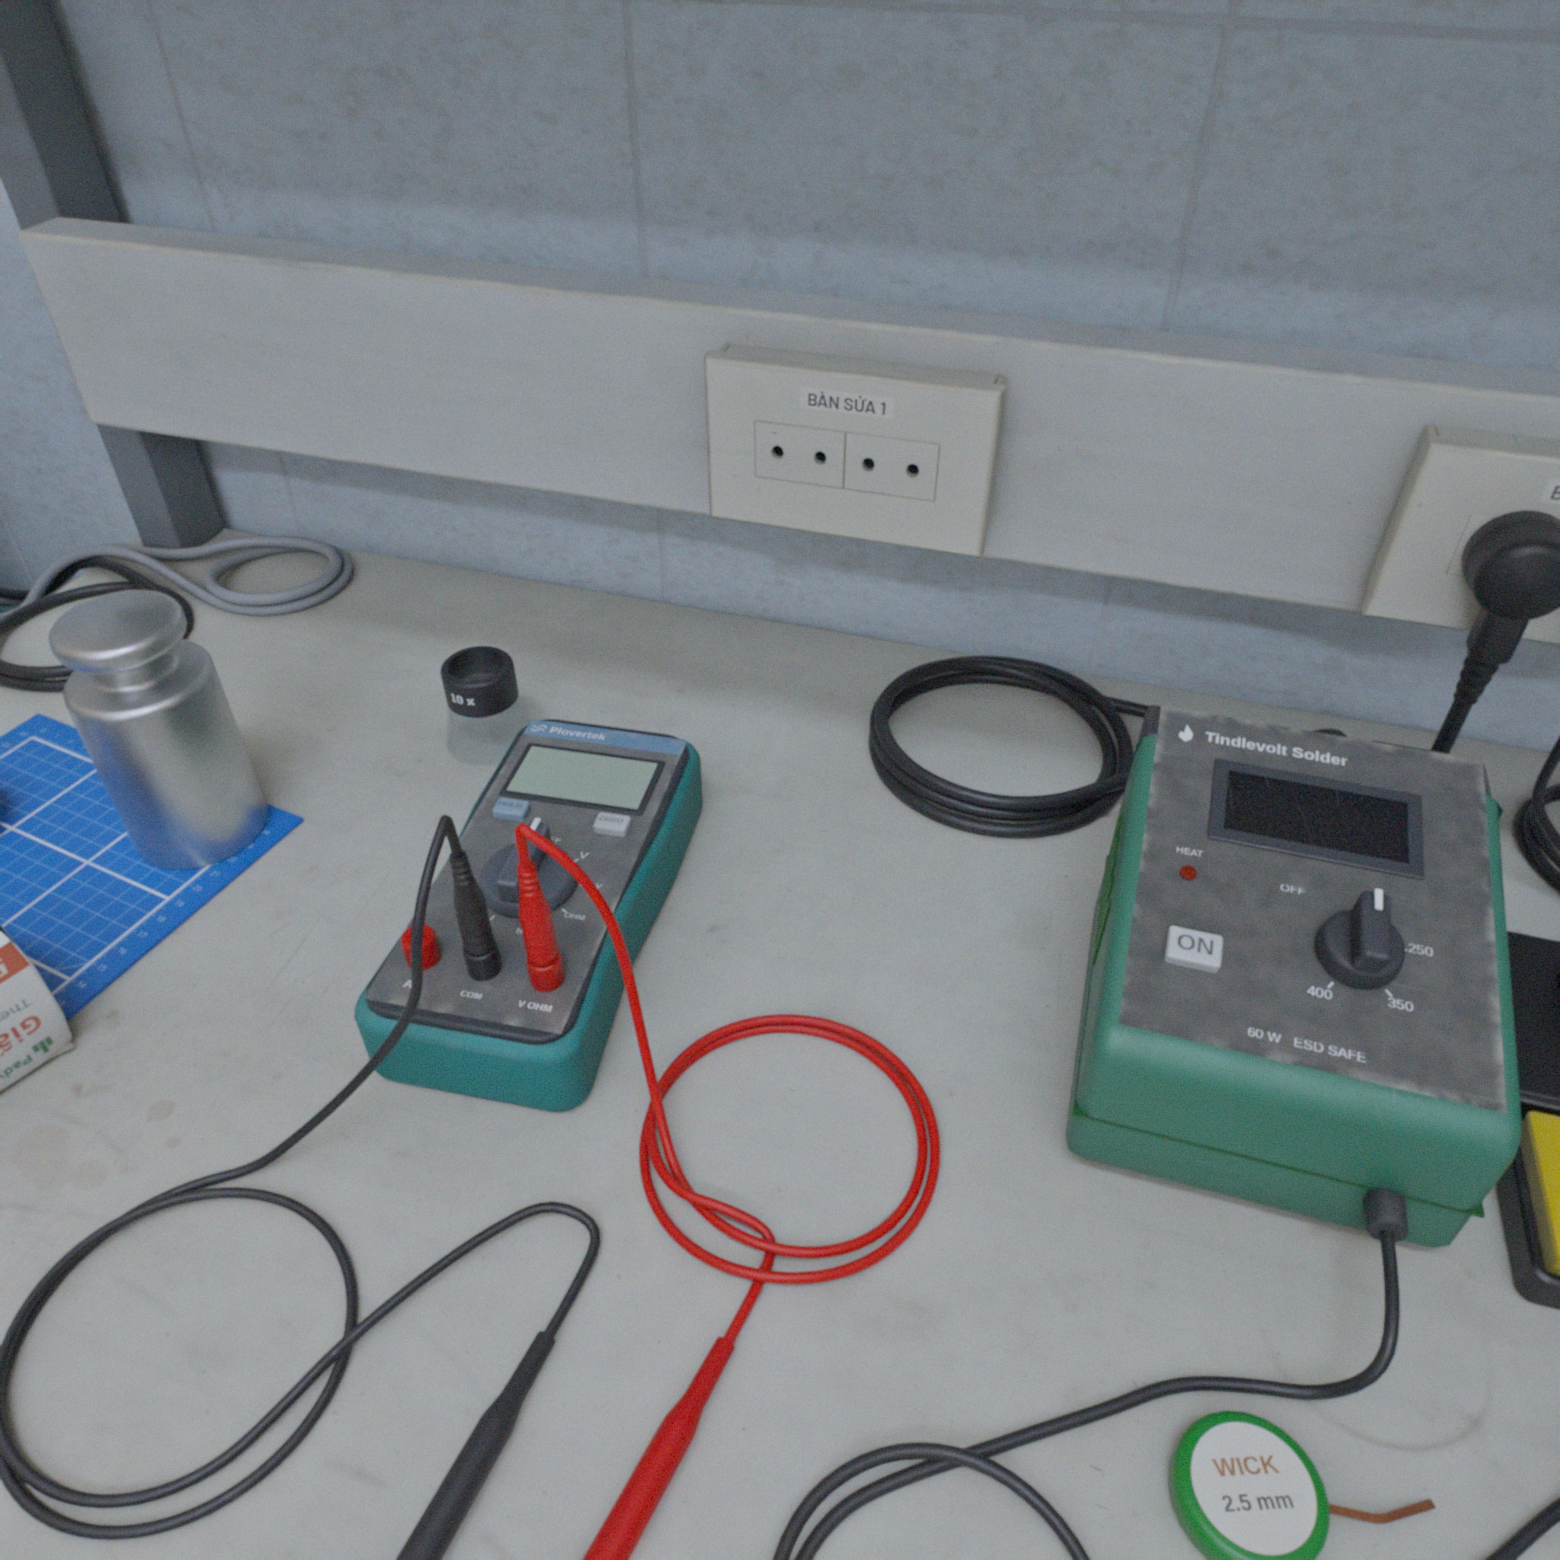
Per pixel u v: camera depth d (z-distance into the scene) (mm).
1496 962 375
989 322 484
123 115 610
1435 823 407
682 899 511
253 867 525
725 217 552
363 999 423
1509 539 422
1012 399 486
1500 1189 402
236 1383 357
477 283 524
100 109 611
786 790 566
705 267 570
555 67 532
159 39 579
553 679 635
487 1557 322
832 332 490
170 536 722
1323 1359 363
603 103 536
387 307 544
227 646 658
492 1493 334
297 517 748
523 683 632
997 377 479
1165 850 408
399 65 552
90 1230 394
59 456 775
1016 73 481
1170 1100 372
